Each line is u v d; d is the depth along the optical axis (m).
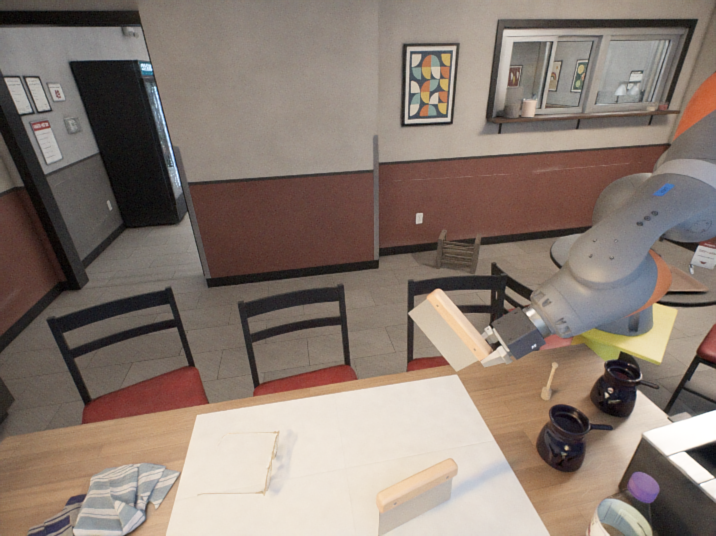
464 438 0.808
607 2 3.307
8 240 2.931
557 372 0.978
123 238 4.672
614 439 0.798
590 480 0.720
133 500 0.693
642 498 0.492
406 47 3.137
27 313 3.039
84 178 4.111
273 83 2.851
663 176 0.602
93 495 0.689
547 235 4.333
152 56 2.629
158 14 2.531
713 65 3.572
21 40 3.342
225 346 2.739
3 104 2.821
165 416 0.882
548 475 0.731
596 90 3.687
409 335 1.423
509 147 3.750
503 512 0.671
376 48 2.879
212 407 0.902
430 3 3.046
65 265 3.415
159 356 2.657
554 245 2.408
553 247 2.381
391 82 3.260
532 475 0.731
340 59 2.865
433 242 4.082
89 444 0.819
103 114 4.324
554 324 0.605
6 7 2.565
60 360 2.645
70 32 4.161
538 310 0.626
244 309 1.254
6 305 2.839
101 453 0.798
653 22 3.449
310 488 0.718
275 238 3.422
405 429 0.832
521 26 3.244
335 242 3.558
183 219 5.256
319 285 3.503
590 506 0.677
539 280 3.486
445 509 0.678
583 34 3.420
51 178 3.544
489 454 0.773
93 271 3.877
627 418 0.845
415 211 3.870
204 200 3.146
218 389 2.361
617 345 1.047
